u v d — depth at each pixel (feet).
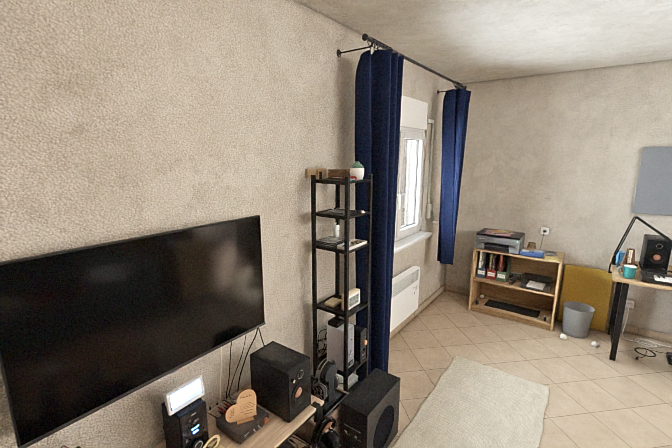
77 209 3.771
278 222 6.271
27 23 3.270
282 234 6.392
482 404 7.947
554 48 8.602
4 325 3.101
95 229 3.934
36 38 3.334
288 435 4.973
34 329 3.278
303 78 6.337
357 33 7.506
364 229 7.299
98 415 4.202
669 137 9.884
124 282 3.881
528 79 11.662
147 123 4.247
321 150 7.005
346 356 6.671
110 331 3.825
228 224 4.919
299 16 6.069
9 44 3.189
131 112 4.087
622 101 10.352
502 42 8.141
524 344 10.474
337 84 7.162
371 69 6.757
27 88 3.325
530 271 12.419
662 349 10.216
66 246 3.732
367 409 6.007
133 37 4.007
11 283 3.104
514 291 12.848
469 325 11.626
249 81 5.386
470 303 12.655
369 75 6.668
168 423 4.469
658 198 10.143
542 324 11.409
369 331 7.703
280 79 5.893
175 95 4.482
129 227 4.225
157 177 4.424
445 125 10.841
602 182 10.943
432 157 11.847
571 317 10.800
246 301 5.366
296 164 6.465
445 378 8.850
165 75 4.350
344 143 7.614
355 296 6.919
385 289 7.505
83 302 3.579
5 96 3.210
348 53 7.335
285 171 6.256
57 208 3.628
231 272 5.065
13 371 3.191
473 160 13.122
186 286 4.506
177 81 4.481
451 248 11.517
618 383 8.703
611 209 10.920
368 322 7.230
